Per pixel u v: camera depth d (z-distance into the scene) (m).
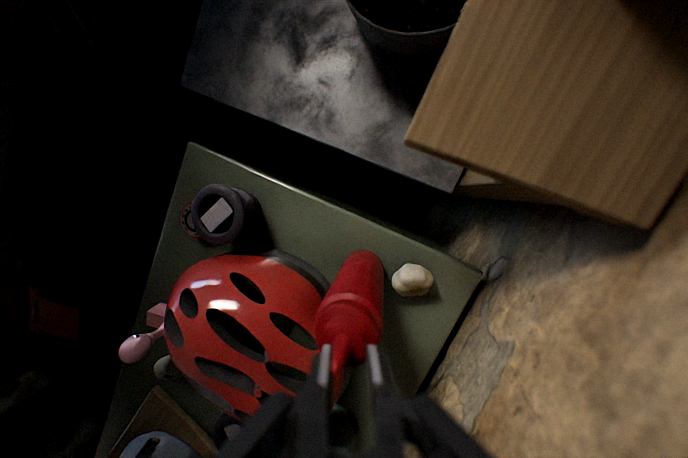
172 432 0.446
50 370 1.986
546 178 0.164
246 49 0.440
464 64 0.170
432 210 0.841
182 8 1.441
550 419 0.179
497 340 0.269
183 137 1.511
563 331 0.197
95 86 1.639
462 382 0.300
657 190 0.151
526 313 0.245
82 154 1.715
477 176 0.318
